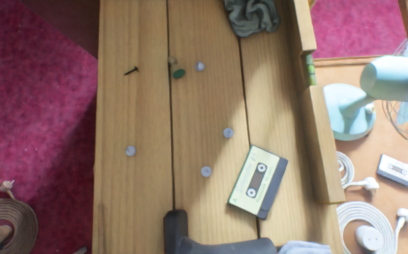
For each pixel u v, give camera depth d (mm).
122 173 401
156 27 456
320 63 812
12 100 1007
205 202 391
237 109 423
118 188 396
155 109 423
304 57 408
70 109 998
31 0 512
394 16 1080
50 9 549
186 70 438
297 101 425
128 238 380
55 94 1011
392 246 690
